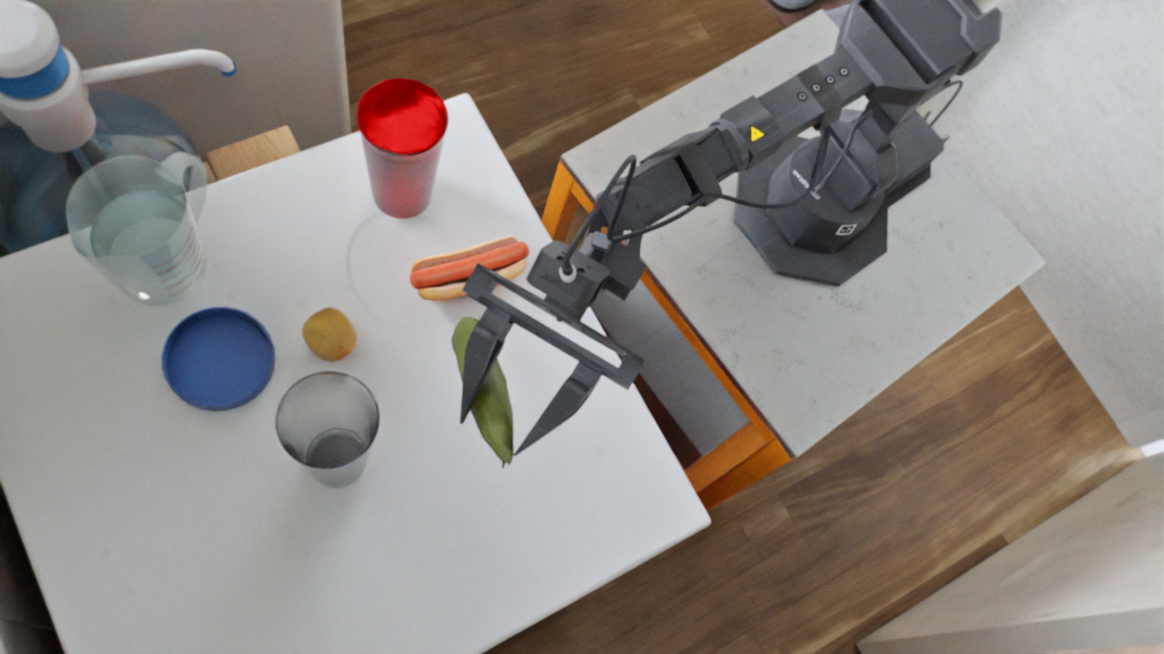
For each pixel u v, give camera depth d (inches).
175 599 33.65
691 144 29.62
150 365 36.40
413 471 36.69
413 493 36.39
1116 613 45.43
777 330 46.16
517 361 39.01
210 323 37.29
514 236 41.01
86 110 42.96
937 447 78.64
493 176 41.88
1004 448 79.67
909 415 79.24
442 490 36.62
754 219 47.77
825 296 47.30
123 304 37.05
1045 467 79.70
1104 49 69.30
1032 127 77.62
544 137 82.73
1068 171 76.27
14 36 37.60
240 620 33.77
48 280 36.88
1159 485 69.14
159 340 36.80
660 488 38.14
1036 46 74.22
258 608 34.01
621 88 85.96
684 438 62.28
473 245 40.53
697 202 29.27
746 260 47.26
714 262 46.90
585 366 28.70
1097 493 76.77
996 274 49.54
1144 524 60.02
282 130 54.28
